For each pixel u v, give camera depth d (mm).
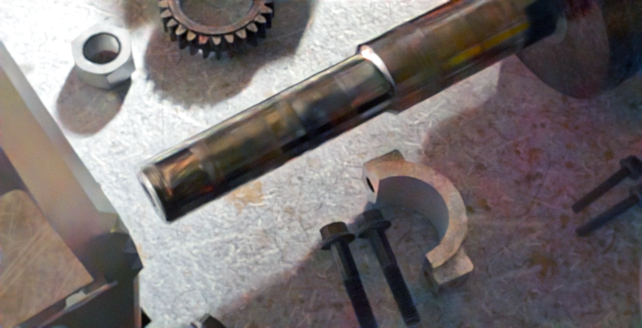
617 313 398
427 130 428
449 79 387
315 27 446
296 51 442
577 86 410
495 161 422
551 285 402
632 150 425
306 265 404
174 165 363
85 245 255
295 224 411
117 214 258
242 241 408
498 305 399
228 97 433
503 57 396
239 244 407
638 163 413
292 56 441
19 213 255
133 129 426
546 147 425
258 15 432
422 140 426
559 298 400
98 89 433
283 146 371
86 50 430
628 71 391
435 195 392
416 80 380
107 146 423
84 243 255
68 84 434
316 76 380
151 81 435
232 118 373
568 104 434
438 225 405
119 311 284
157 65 438
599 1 369
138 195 415
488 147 425
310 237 409
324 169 420
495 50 390
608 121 431
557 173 421
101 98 432
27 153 260
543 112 432
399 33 384
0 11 448
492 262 405
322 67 439
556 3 391
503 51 392
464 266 383
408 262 405
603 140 427
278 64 439
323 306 398
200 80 436
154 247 406
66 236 254
